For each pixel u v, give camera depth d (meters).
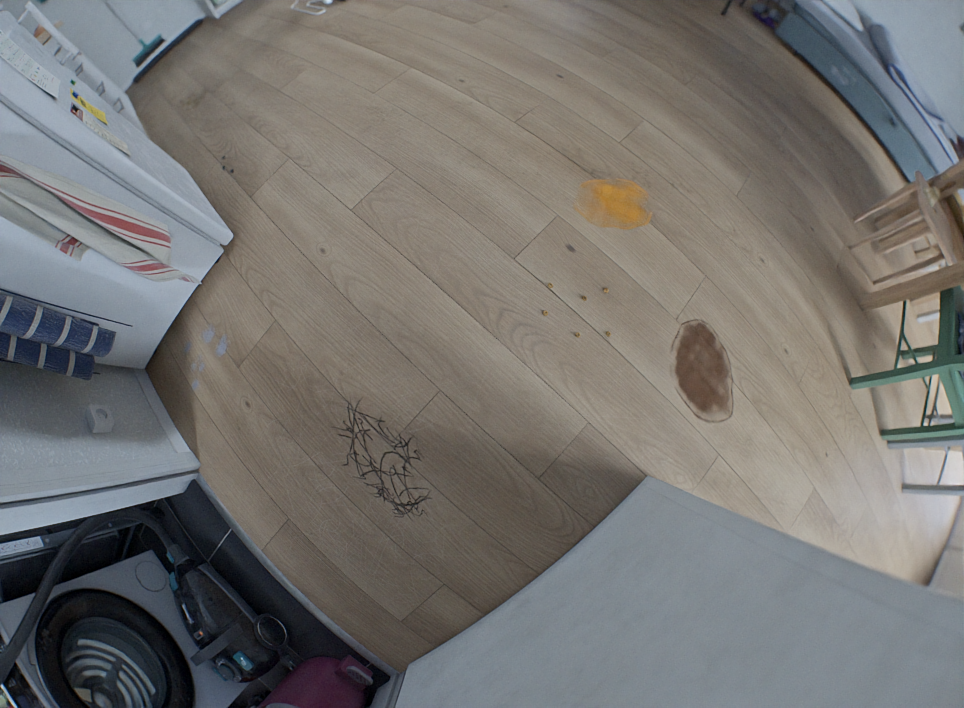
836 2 0.583
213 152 0.969
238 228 0.917
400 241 0.900
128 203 0.483
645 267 0.887
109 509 0.499
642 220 0.906
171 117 1.022
